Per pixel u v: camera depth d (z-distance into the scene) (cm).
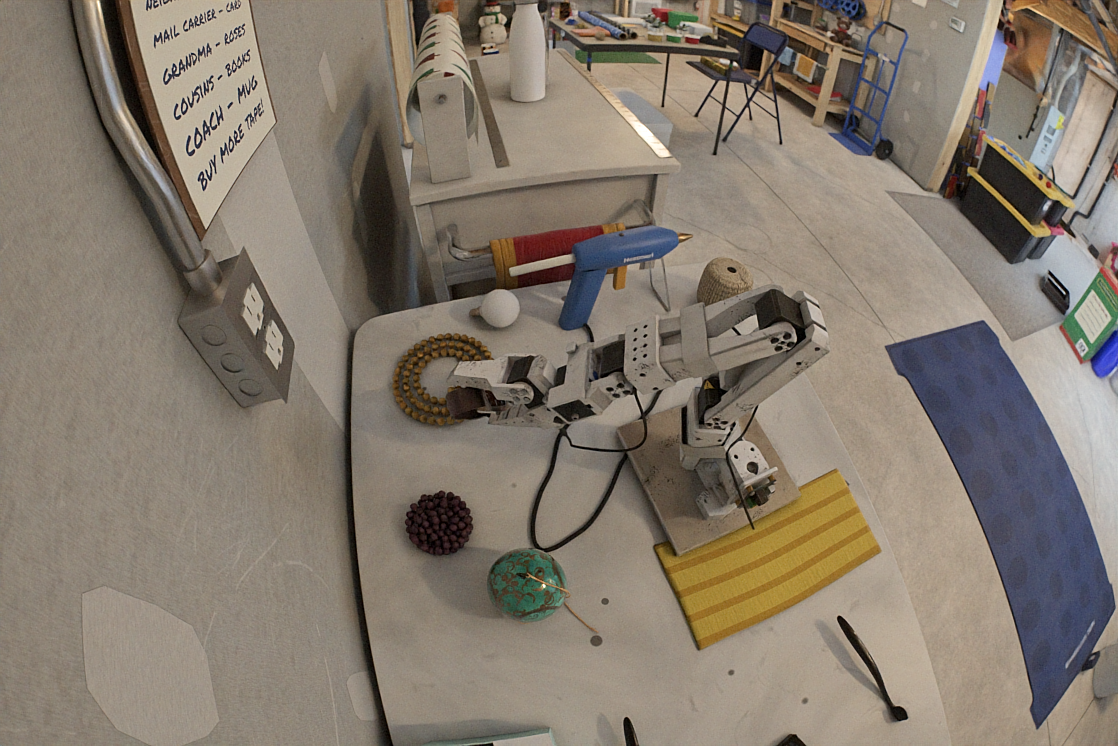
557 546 47.6
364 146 87.4
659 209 77.4
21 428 7.5
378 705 37.2
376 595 43.3
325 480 45.8
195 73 18.4
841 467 53.7
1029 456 130.0
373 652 39.3
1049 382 158.9
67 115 8.3
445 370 61.3
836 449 55.3
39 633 5.1
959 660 88.9
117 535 12.8
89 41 7.1
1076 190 293.8
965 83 183.8
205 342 24.2
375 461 53.0
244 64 25.7
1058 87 177.3
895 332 171.5
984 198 227.6
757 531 48.8
